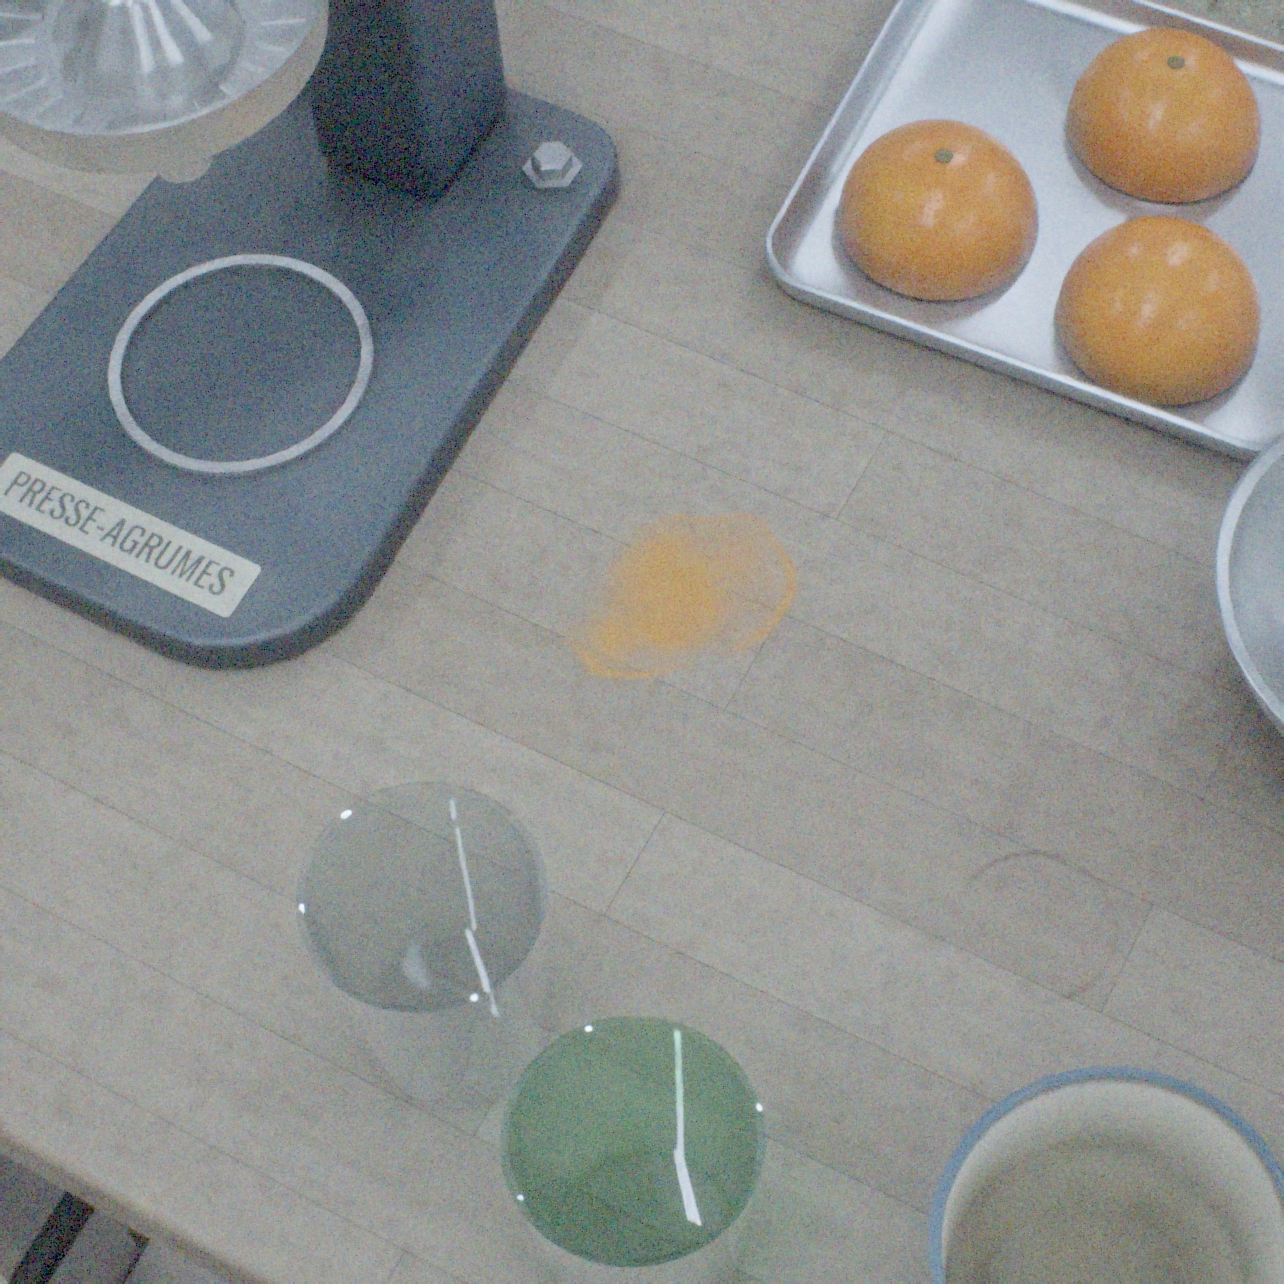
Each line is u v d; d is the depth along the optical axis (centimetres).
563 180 92.6
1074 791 81.8
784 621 85.4
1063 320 89.5
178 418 88.4
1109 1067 69.8
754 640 85.0
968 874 80.6
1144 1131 72.0
